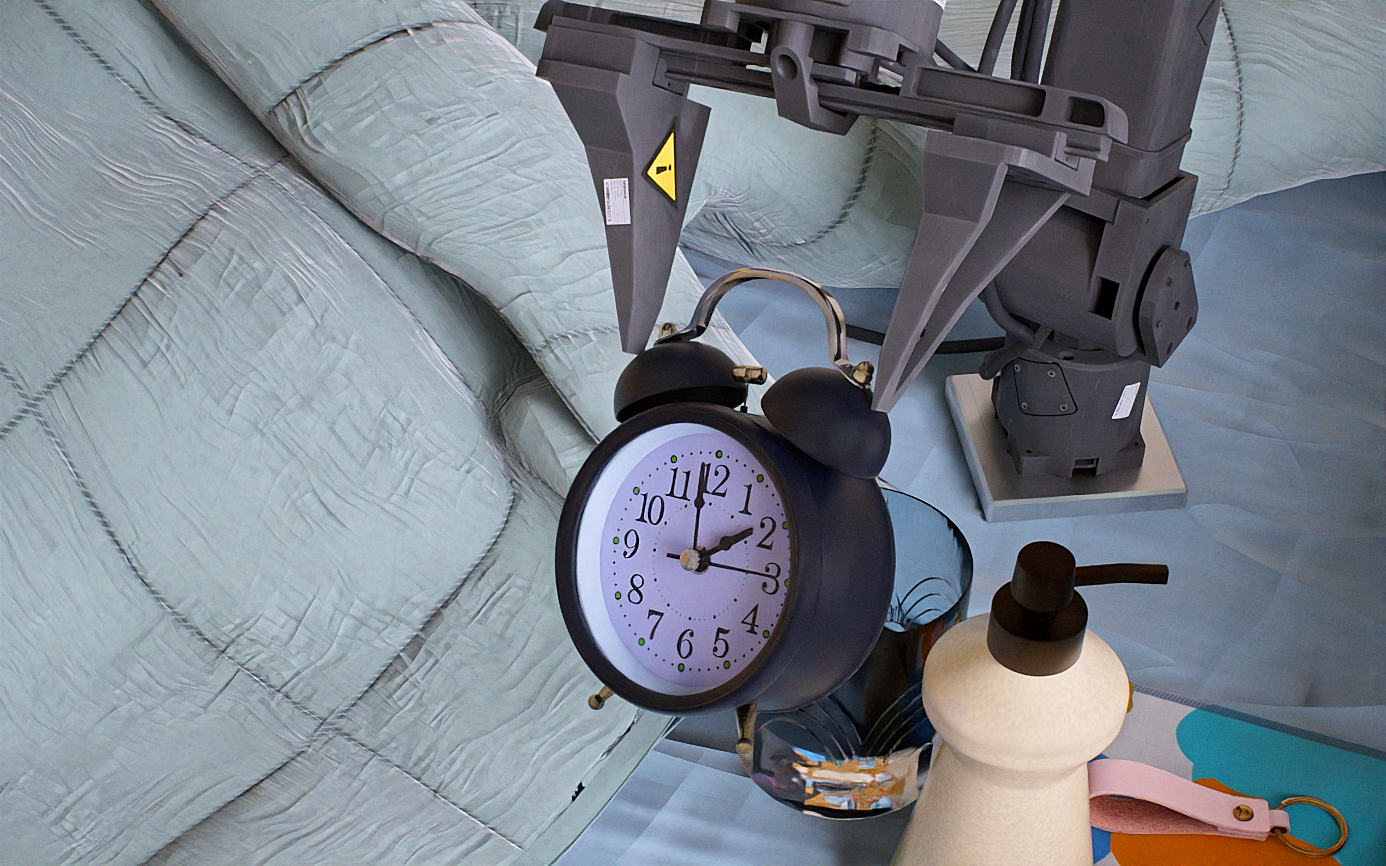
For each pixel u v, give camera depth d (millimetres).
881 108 791
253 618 1070
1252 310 1296
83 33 1210
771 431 795
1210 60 1300
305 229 1144
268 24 1175
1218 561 1164
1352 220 1355
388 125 1151
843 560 787
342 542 1088
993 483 1178
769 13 777
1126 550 1167
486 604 1081
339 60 1163
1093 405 1158
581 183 1156
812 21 771
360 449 1096
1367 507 1193
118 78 1206
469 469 1102
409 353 1122
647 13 1244
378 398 1104
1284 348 1275
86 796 999
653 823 1044
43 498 1058
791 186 1217
